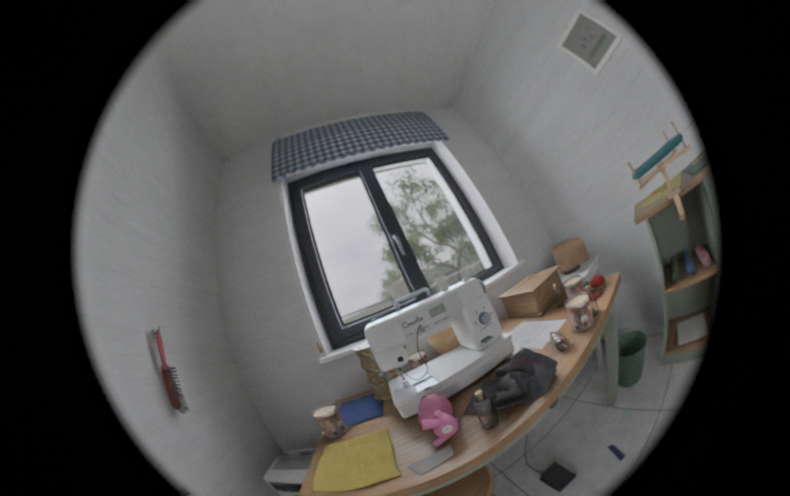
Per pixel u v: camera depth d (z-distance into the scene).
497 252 1.175
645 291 0.385
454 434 0.253
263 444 0.400
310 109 1.053
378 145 1.100
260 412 0.545
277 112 0.930
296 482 0.225
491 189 1.180
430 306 0.510
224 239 0.810
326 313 0.898
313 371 0.690
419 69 1.016
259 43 0.385
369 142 1.098
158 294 0.286
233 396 0.459
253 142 1.032
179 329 0.347
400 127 1.196
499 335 0.496
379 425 0.376
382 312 0.945
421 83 1.161
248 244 0.829
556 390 0.216
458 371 0.429
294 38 0.477
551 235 1.116
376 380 0.559
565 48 0.285
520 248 1.055
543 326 0.502
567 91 0.504
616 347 0.319
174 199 0.447
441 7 0.461
